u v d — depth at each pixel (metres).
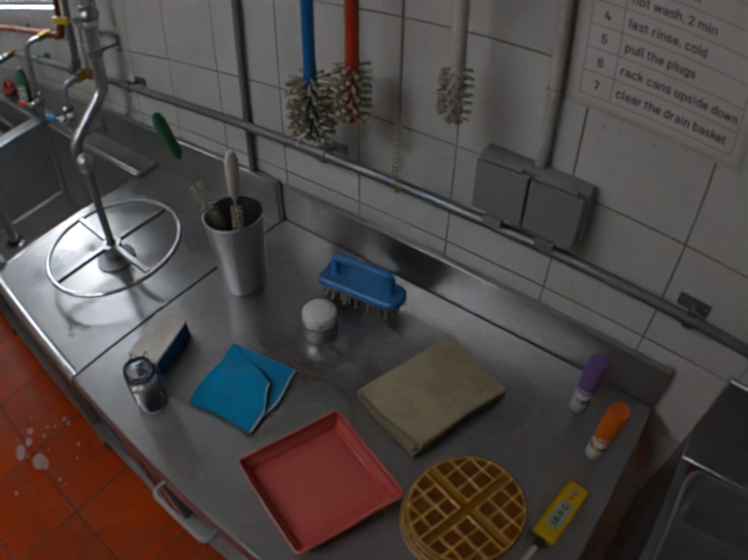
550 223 0.776
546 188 0.747
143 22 1.212
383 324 1.022
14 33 1.838
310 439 0.832
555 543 0.696
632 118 0.643
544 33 0.660
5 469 1.645
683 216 0.671
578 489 0.737
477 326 1.016
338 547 0.709
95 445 1.766
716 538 0.778
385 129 0.948
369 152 1.005
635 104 0.629
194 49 1.149
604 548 1.223
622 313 0.834
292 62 0.991
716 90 0.536
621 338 0.862
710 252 0.667
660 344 0.811
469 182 0.899
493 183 0.804
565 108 0.709
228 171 0.844
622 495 1.069
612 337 0.874
